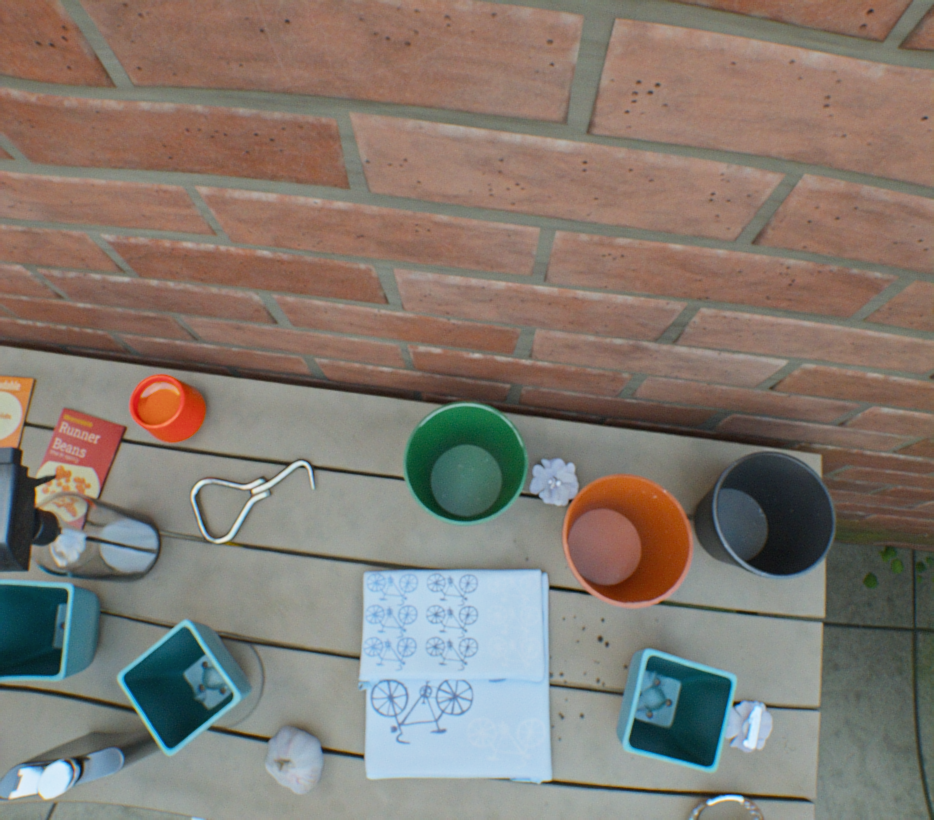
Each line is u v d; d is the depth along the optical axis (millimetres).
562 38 246
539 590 629
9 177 385
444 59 263
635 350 529
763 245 360
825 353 490
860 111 254
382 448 686
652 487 580
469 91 279
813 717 615
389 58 266
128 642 617
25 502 458
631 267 404
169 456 677
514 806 585
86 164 362
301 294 514
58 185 389
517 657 611
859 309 418
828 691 1313
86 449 671
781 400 603
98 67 284
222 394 700
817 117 263
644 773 596
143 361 753
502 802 585
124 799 572
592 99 278
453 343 569
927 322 419
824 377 532
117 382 700
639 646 633
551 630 635
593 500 631
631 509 644
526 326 517
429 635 618
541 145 307
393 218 386
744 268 389
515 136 305
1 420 678
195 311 572
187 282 520
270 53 269
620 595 582
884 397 556
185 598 633
